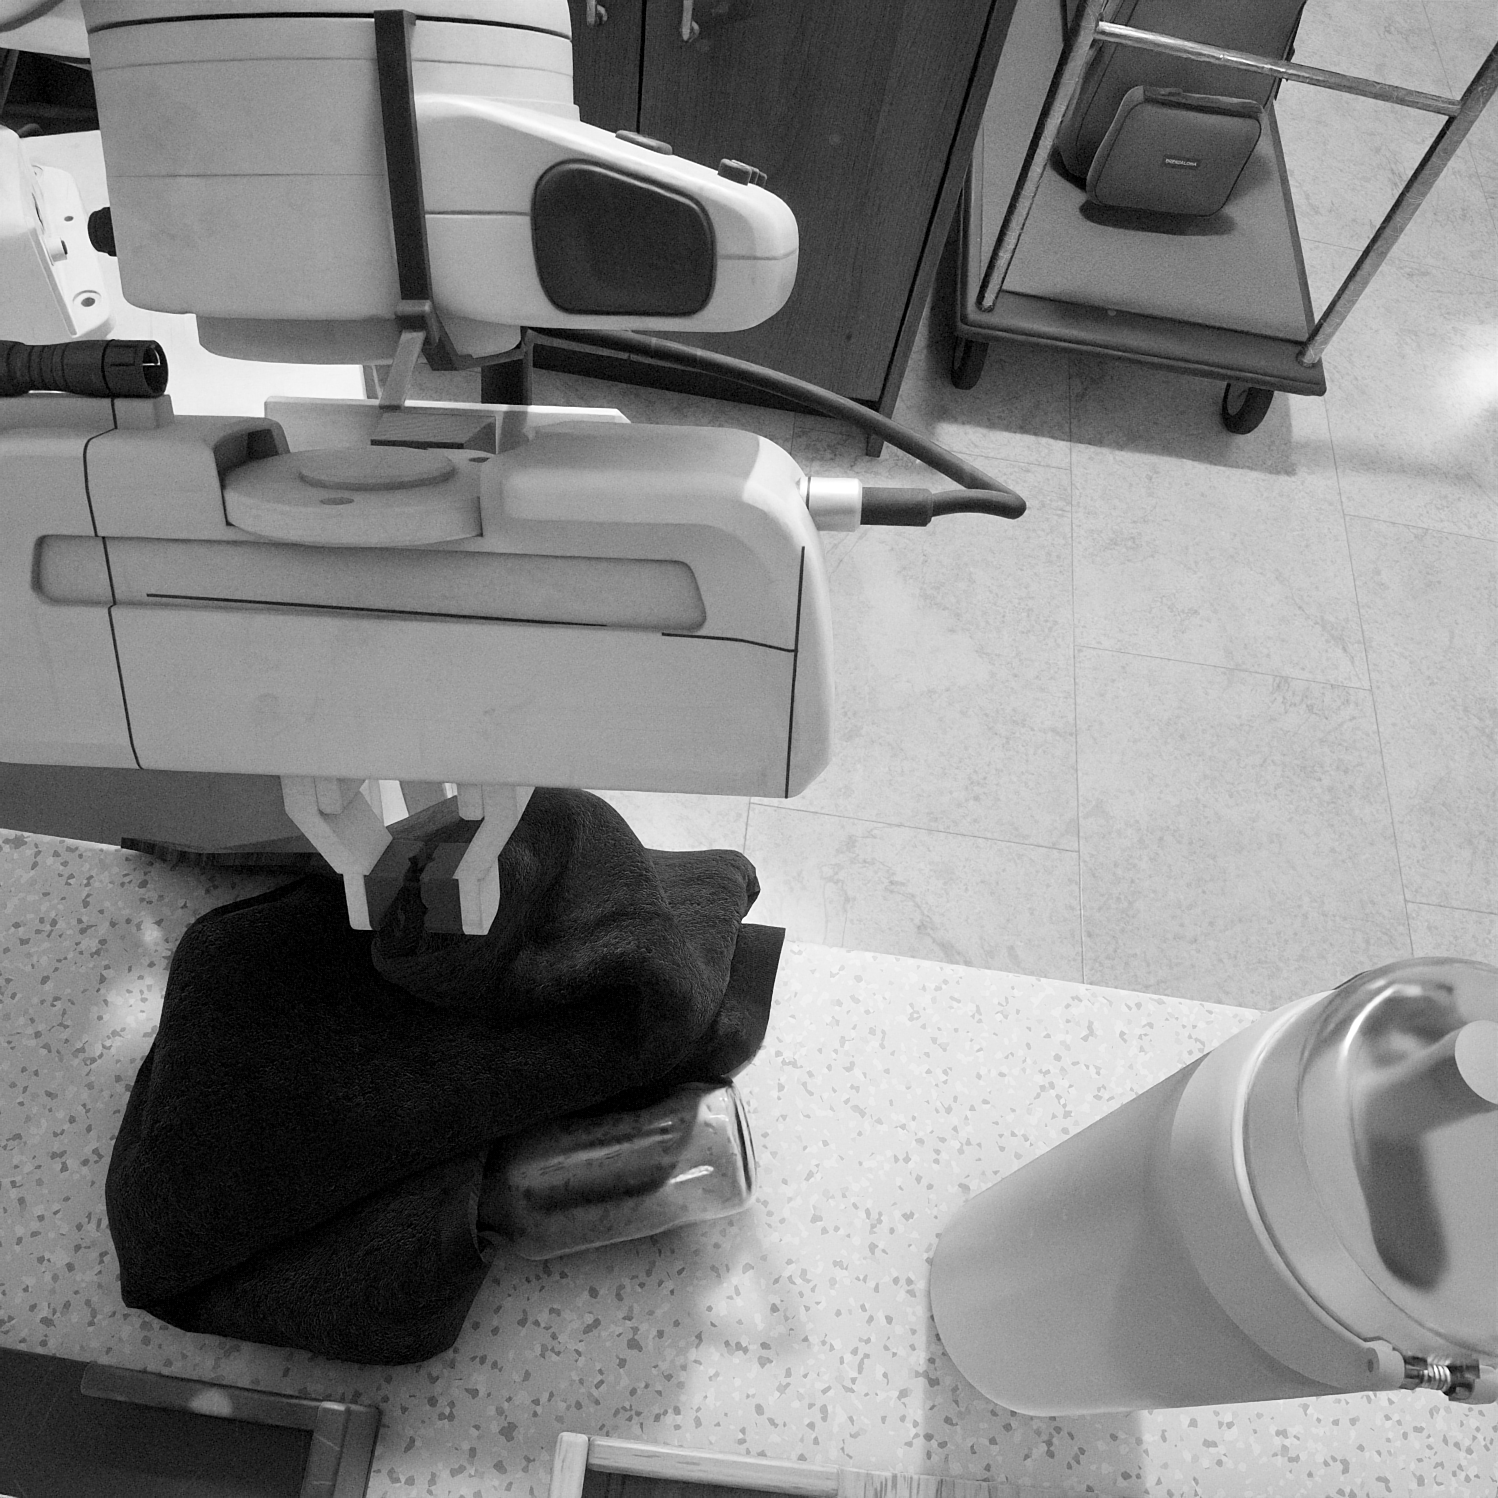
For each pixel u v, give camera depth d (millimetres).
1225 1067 214
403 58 193
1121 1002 429
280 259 206
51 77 1923
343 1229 343
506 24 211
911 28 1224
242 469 265
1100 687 1598
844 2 1209
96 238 244
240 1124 330
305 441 309
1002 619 1632
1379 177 2192
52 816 1094
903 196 1390
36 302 689
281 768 277
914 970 425
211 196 203
